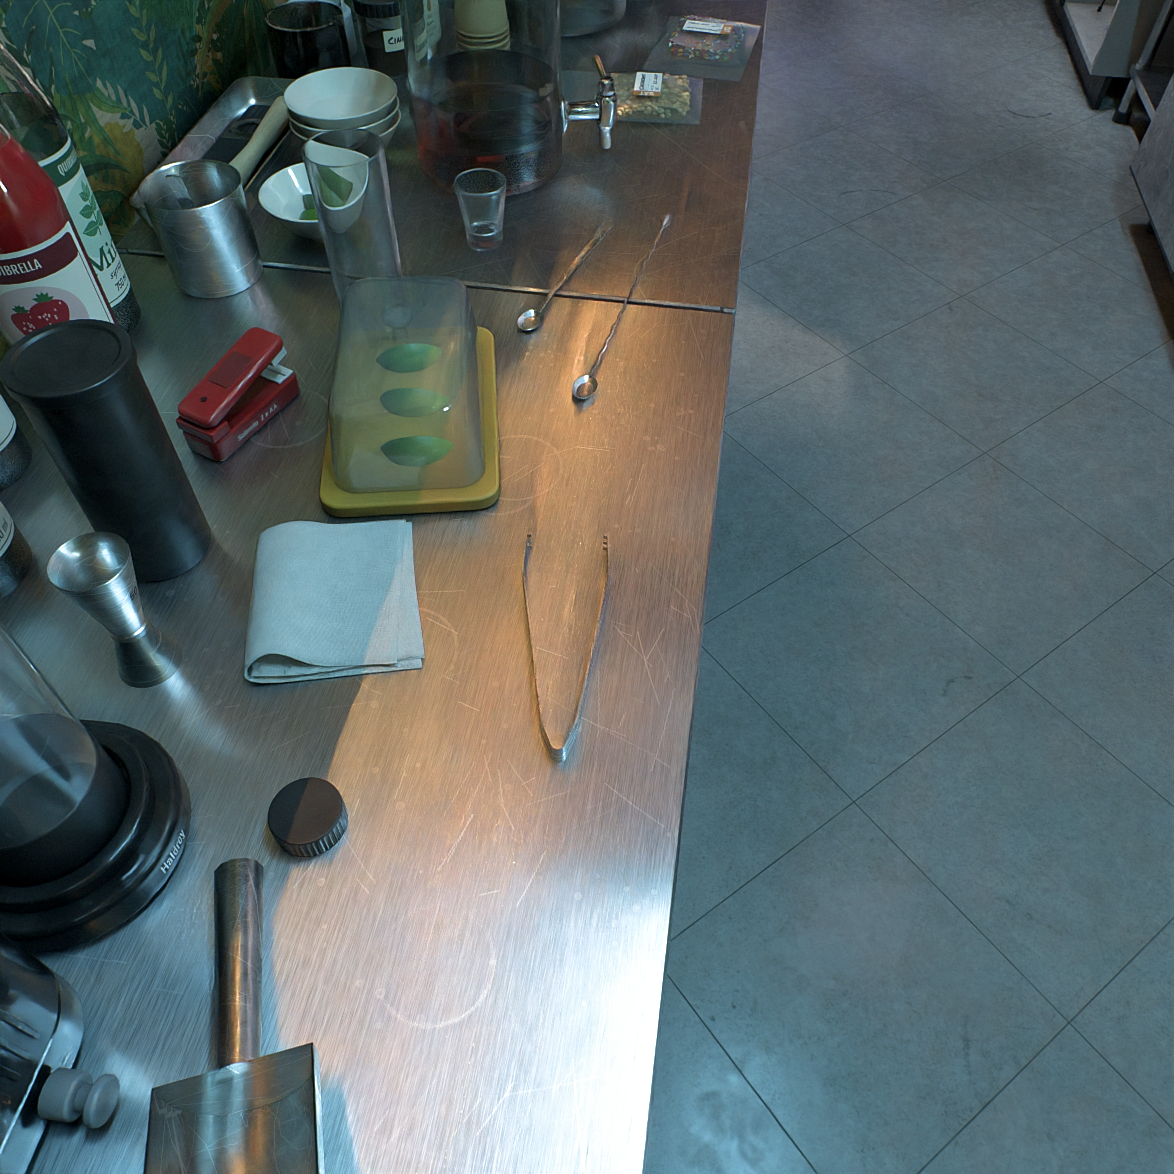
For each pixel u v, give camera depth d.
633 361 0.811
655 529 0.689
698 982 1.311
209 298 0.864
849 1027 1.276
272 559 0.646
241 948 0.468
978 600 1.736
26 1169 0.437
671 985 1.308
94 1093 0.419
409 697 0.598
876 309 2.297
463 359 0.790
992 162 2.753
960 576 1.771
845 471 1.945
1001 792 1.494
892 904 1.381
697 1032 1.271
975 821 1.463
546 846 0.537
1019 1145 1.189
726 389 0.791
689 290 0.877
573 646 0.624
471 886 0.522
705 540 0.683
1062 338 2.230
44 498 0.705
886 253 2.450
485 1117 0.451
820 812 1.471
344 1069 0.464
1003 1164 1.176
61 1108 0.418
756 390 2.104
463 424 0.740
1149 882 1.404
